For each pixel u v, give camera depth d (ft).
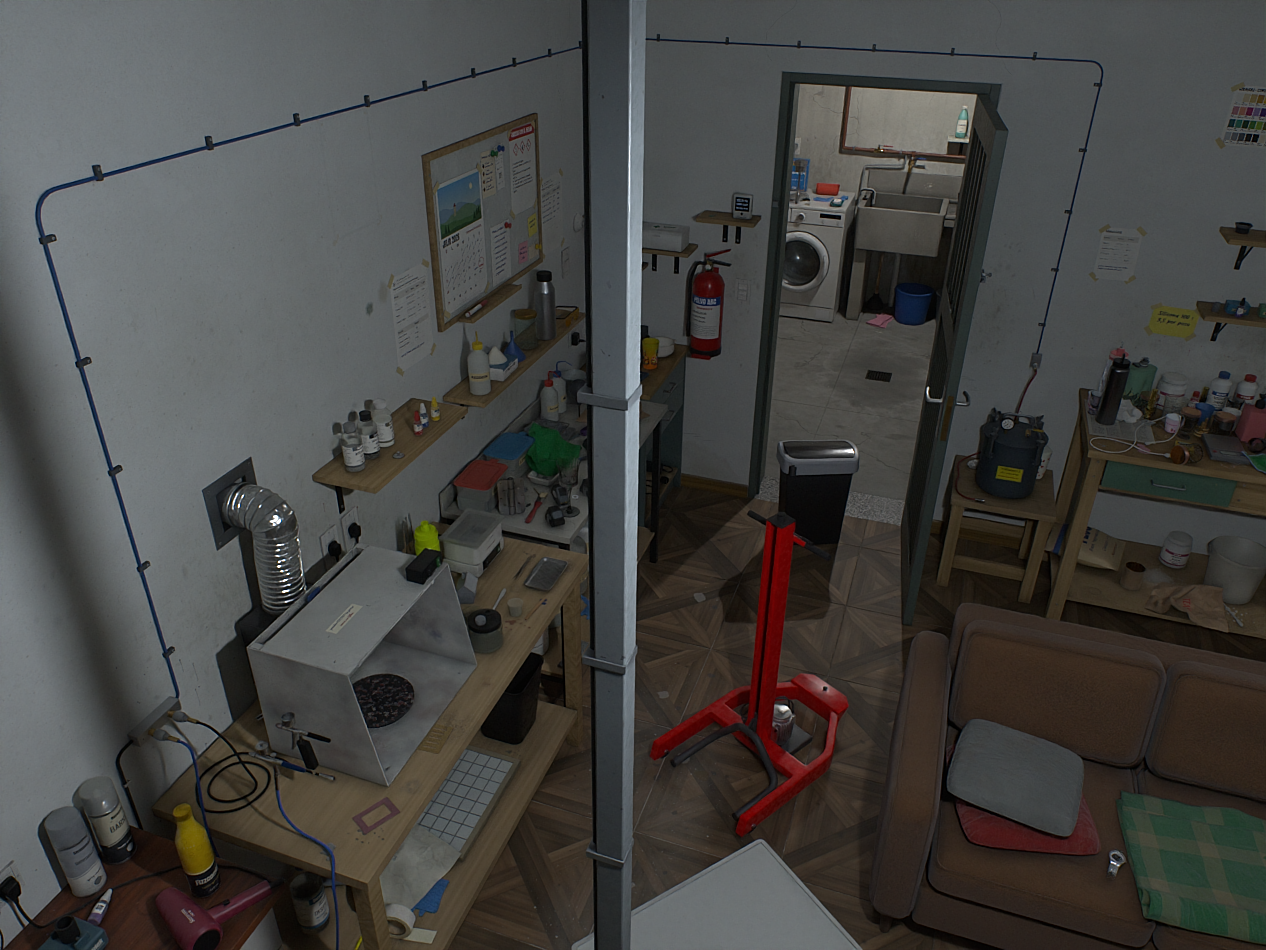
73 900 6.462
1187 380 12.931
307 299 7.981
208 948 6.068
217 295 6.986
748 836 10.130
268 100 7.133
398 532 10.086
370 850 6.846
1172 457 11.573
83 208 5.789
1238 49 11.055
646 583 14.020
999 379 13.797
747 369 15.076
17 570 5.788
